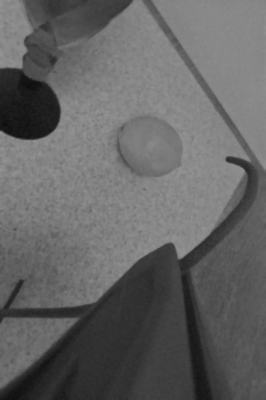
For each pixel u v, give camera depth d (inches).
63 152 9.09
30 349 7.37
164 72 12.81
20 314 4.06
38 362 2.22
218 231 2.83
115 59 11.22
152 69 12.37
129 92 11.29
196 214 12.12
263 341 13.21
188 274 2.79
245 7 11.51
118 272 9.36
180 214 11.56
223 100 14.91
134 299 2.30
